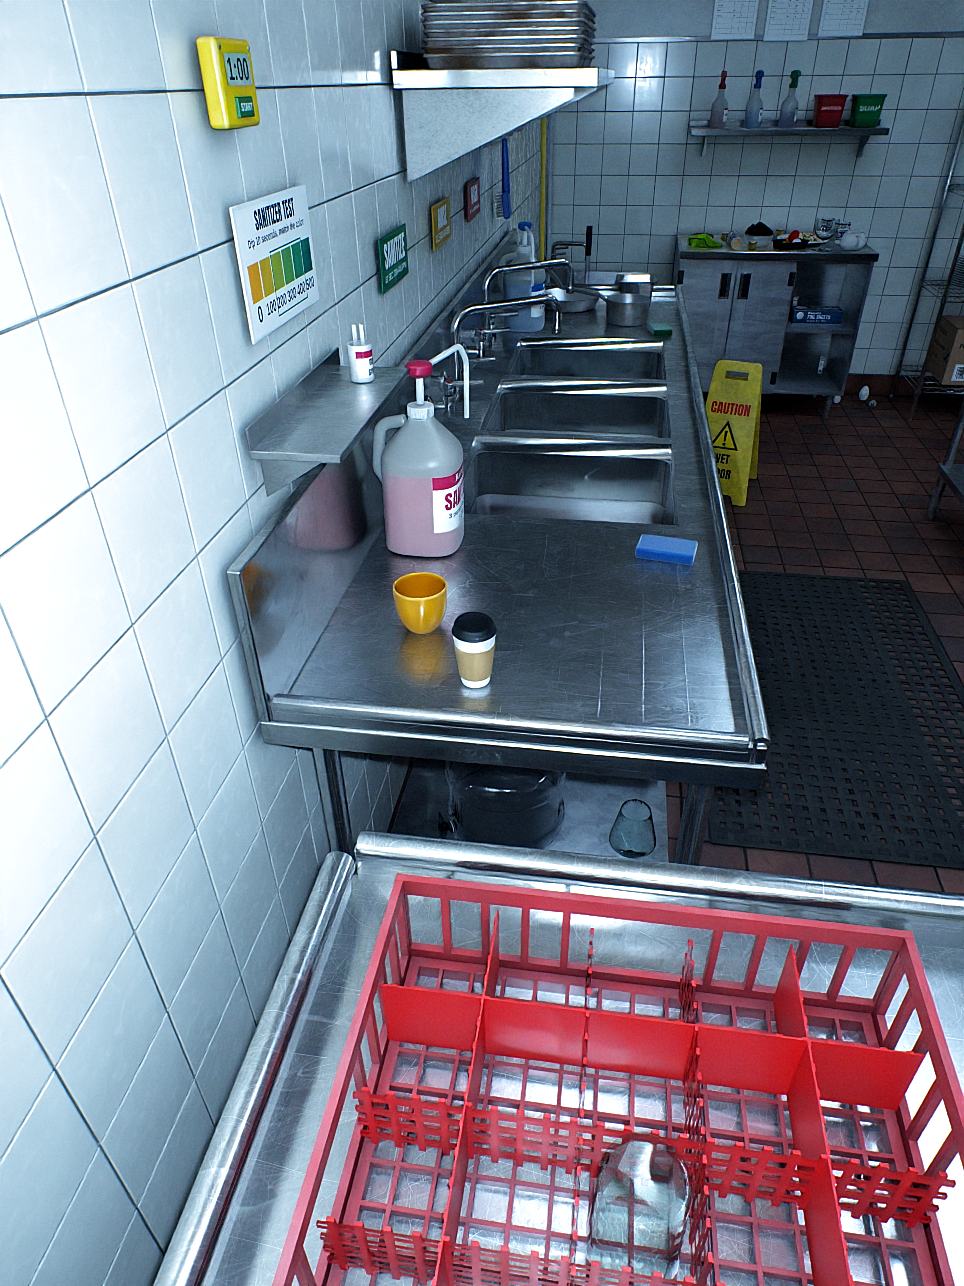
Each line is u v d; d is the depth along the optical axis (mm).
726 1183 693
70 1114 821
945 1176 636
